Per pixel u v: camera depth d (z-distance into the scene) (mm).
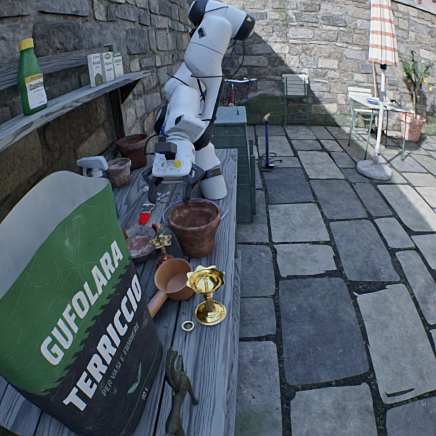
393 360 1173
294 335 1435
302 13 3606
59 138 883
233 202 959
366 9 3365
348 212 2372
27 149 711
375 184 2772
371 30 2207
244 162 2117
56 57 723
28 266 196
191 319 577
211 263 720
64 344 233
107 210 316
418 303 1448
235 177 1114
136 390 379
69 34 827
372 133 4273
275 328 1492
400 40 3531
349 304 1557
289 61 4085
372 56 2295
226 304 606
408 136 3951
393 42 2120
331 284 1714
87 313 281
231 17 744
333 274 1786
